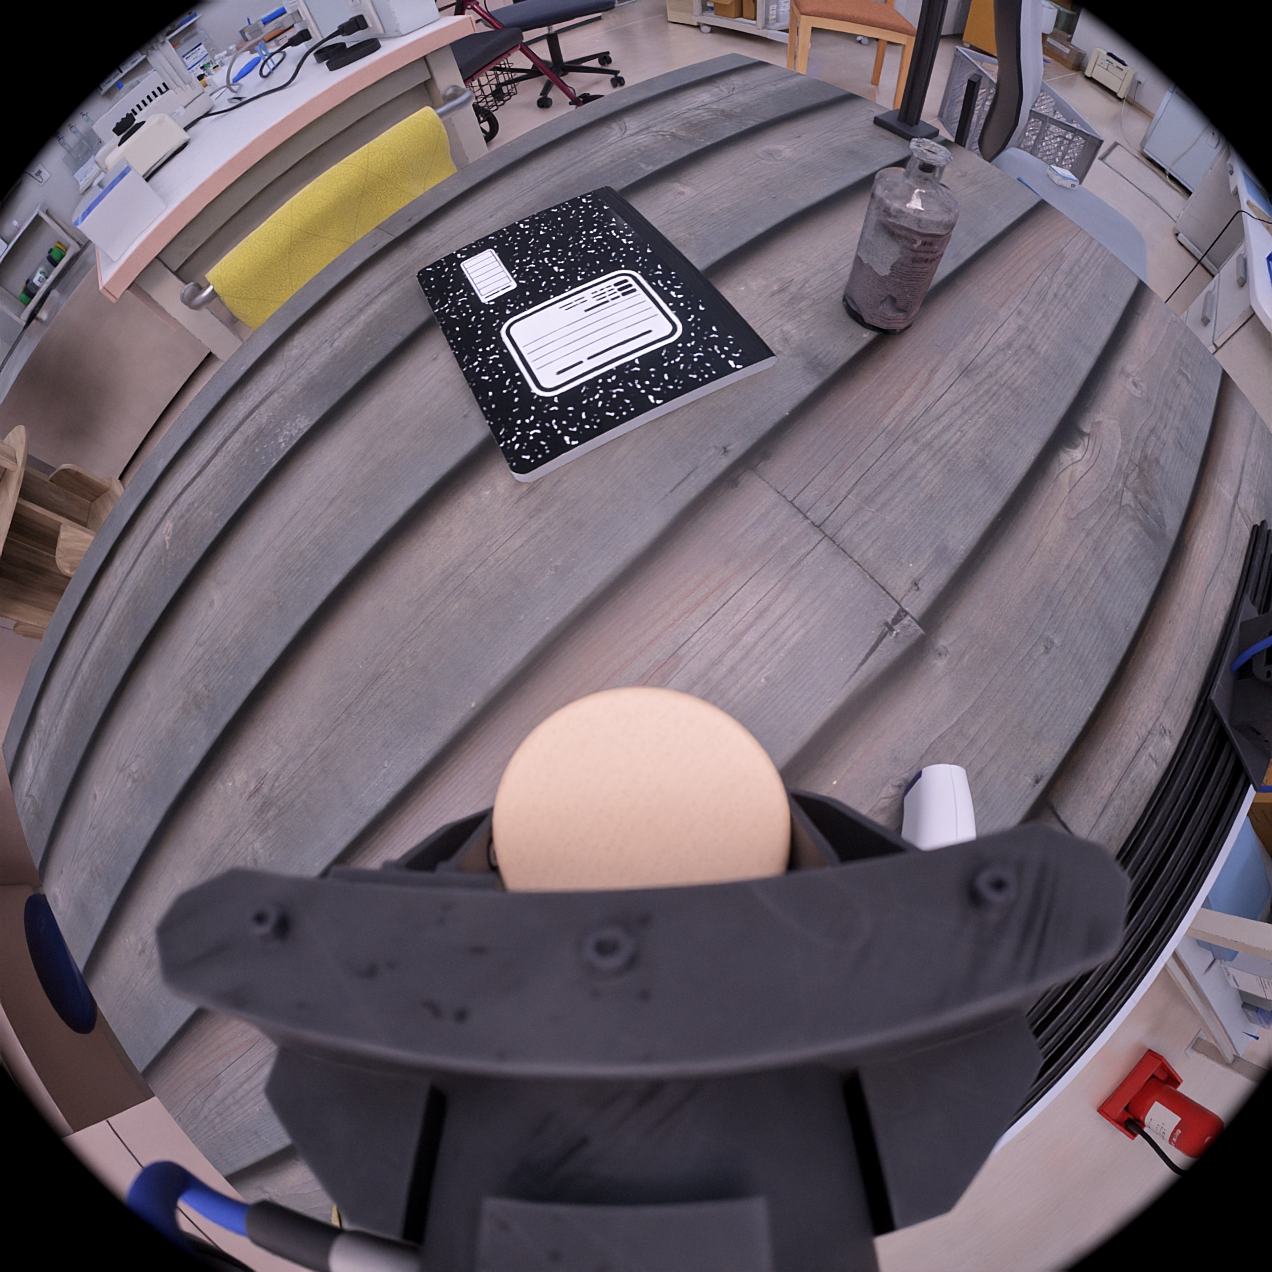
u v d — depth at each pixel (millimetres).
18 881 724
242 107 391
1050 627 288
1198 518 286
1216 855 219
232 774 322
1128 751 265
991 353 328
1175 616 276
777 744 294
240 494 367
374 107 421
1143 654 275
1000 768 276
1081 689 278
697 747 106
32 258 959
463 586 329
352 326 389
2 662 696
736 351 330
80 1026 503
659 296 346
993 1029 53
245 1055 277
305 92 347
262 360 398
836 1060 53
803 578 310
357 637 330
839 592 306
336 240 481
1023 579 296
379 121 465
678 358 333
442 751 311
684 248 369
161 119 314
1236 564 274
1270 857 576
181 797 323
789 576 311
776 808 102
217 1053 278
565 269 360
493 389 342
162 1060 277
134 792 329
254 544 355
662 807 104
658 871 102
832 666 299
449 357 367
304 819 311
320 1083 52
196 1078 272
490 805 302
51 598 736
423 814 304
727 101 422
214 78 467
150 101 438
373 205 480
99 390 1051
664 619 313
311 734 321
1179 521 288
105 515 849
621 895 52
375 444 358
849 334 340
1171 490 293
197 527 368
